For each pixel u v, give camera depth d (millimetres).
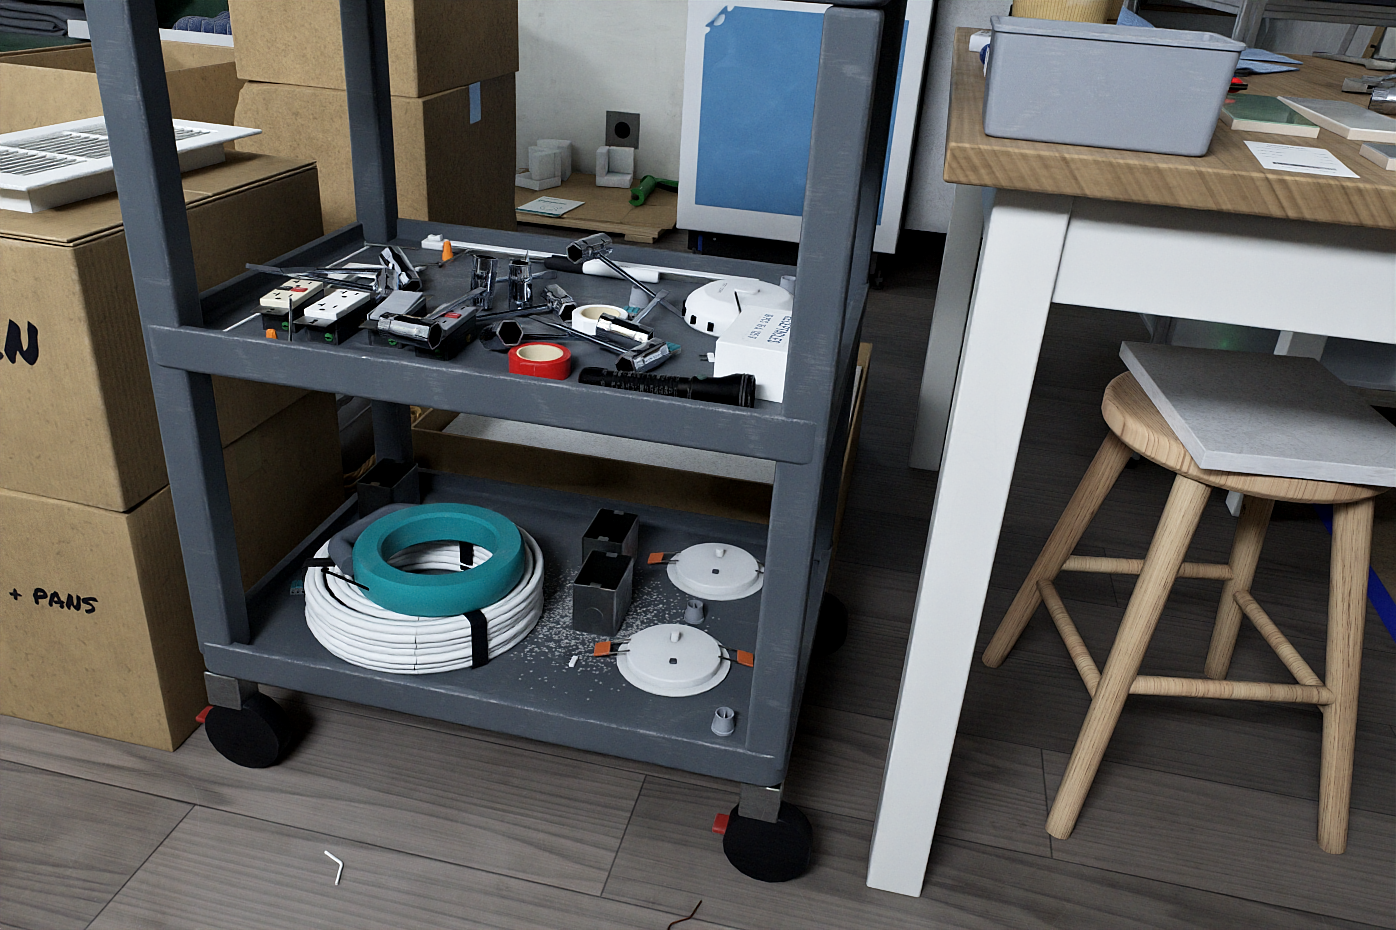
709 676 1147
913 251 3248
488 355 1010
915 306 2857
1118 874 1144
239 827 1127
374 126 1259
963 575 928
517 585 1186
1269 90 1165
